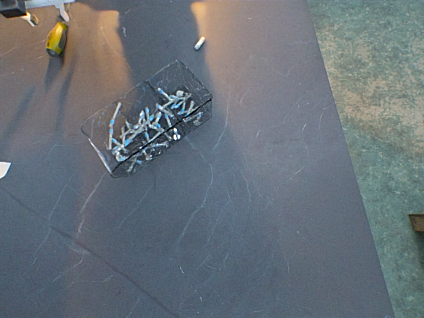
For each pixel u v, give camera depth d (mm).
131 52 527
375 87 1320
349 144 1218
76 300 374
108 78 506
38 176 441
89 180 436
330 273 377
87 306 371
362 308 361
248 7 560
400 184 1146
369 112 1272
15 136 468
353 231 396
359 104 1289
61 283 383
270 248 391
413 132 1229
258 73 500
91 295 376
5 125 477
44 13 571
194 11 560
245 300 368
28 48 538
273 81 493
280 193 419
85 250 398
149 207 418
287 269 380
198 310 366
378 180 1155
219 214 411
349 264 380
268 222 404
